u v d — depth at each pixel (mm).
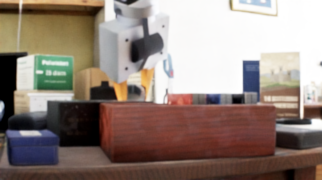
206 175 433
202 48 2896
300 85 1091
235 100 497
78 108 544
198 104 455
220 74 2947
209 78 2914
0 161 400
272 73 1142
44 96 1019
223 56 2958
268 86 1149
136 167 407
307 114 2723
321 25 3329
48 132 435
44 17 2497
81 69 2586
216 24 2940
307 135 499
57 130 543
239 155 455
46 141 389
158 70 2776
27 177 365
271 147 466
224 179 482
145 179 408
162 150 432
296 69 1099
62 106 535
